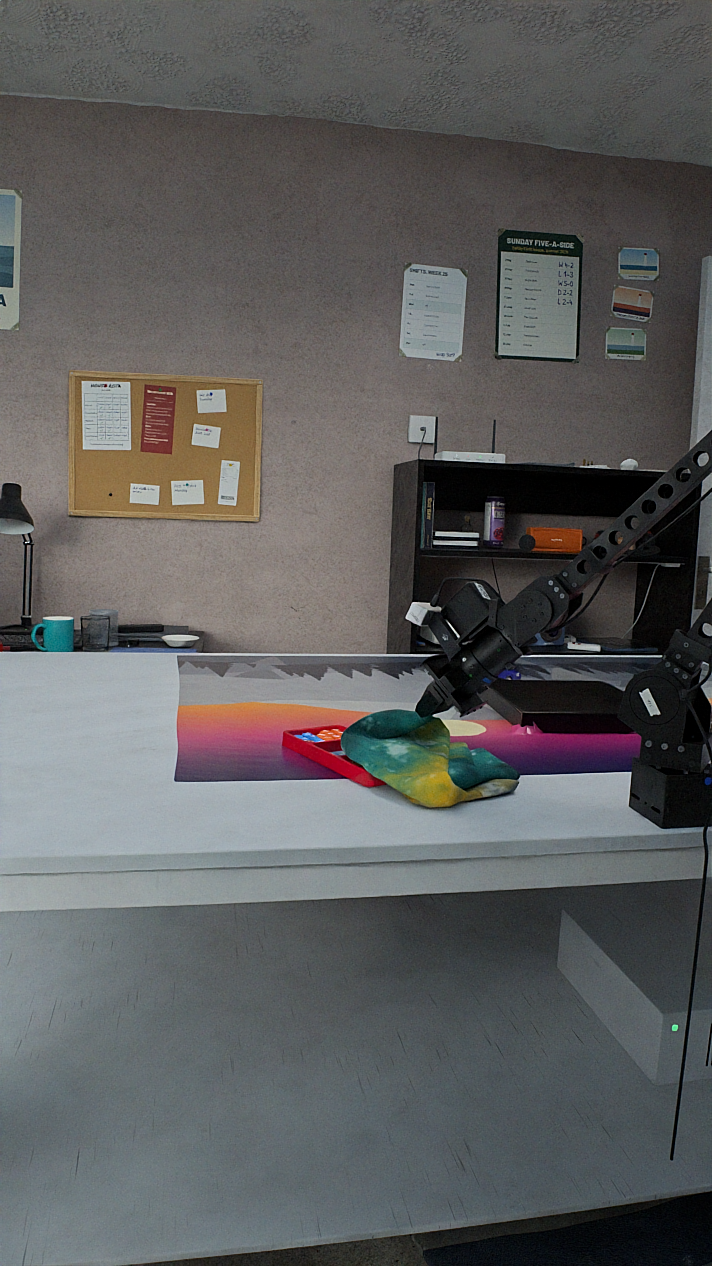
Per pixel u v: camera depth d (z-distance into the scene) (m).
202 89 2.553
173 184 2.692
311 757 1.280
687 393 3.041
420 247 2.834
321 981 1.702
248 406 2.807
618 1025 1.526
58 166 2.633
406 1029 1.549
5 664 1.941
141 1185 1.153
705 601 2.854
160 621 2.865
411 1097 1.362
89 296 2.699
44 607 2.803
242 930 1.900
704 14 2.042
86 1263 1.024
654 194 2.929
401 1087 1.386
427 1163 1.217
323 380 2.844
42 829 0.968
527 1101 1.359
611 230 2.923
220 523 2.854
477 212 2.847
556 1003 1.648
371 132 2.762
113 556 2.815
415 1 2.059
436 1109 1.335
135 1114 1.295
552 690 1.682
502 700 1.600
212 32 2.230
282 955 1.798
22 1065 1.397
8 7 2.116
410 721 1.236
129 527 2.811
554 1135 1.281
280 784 1.165
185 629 2.739
